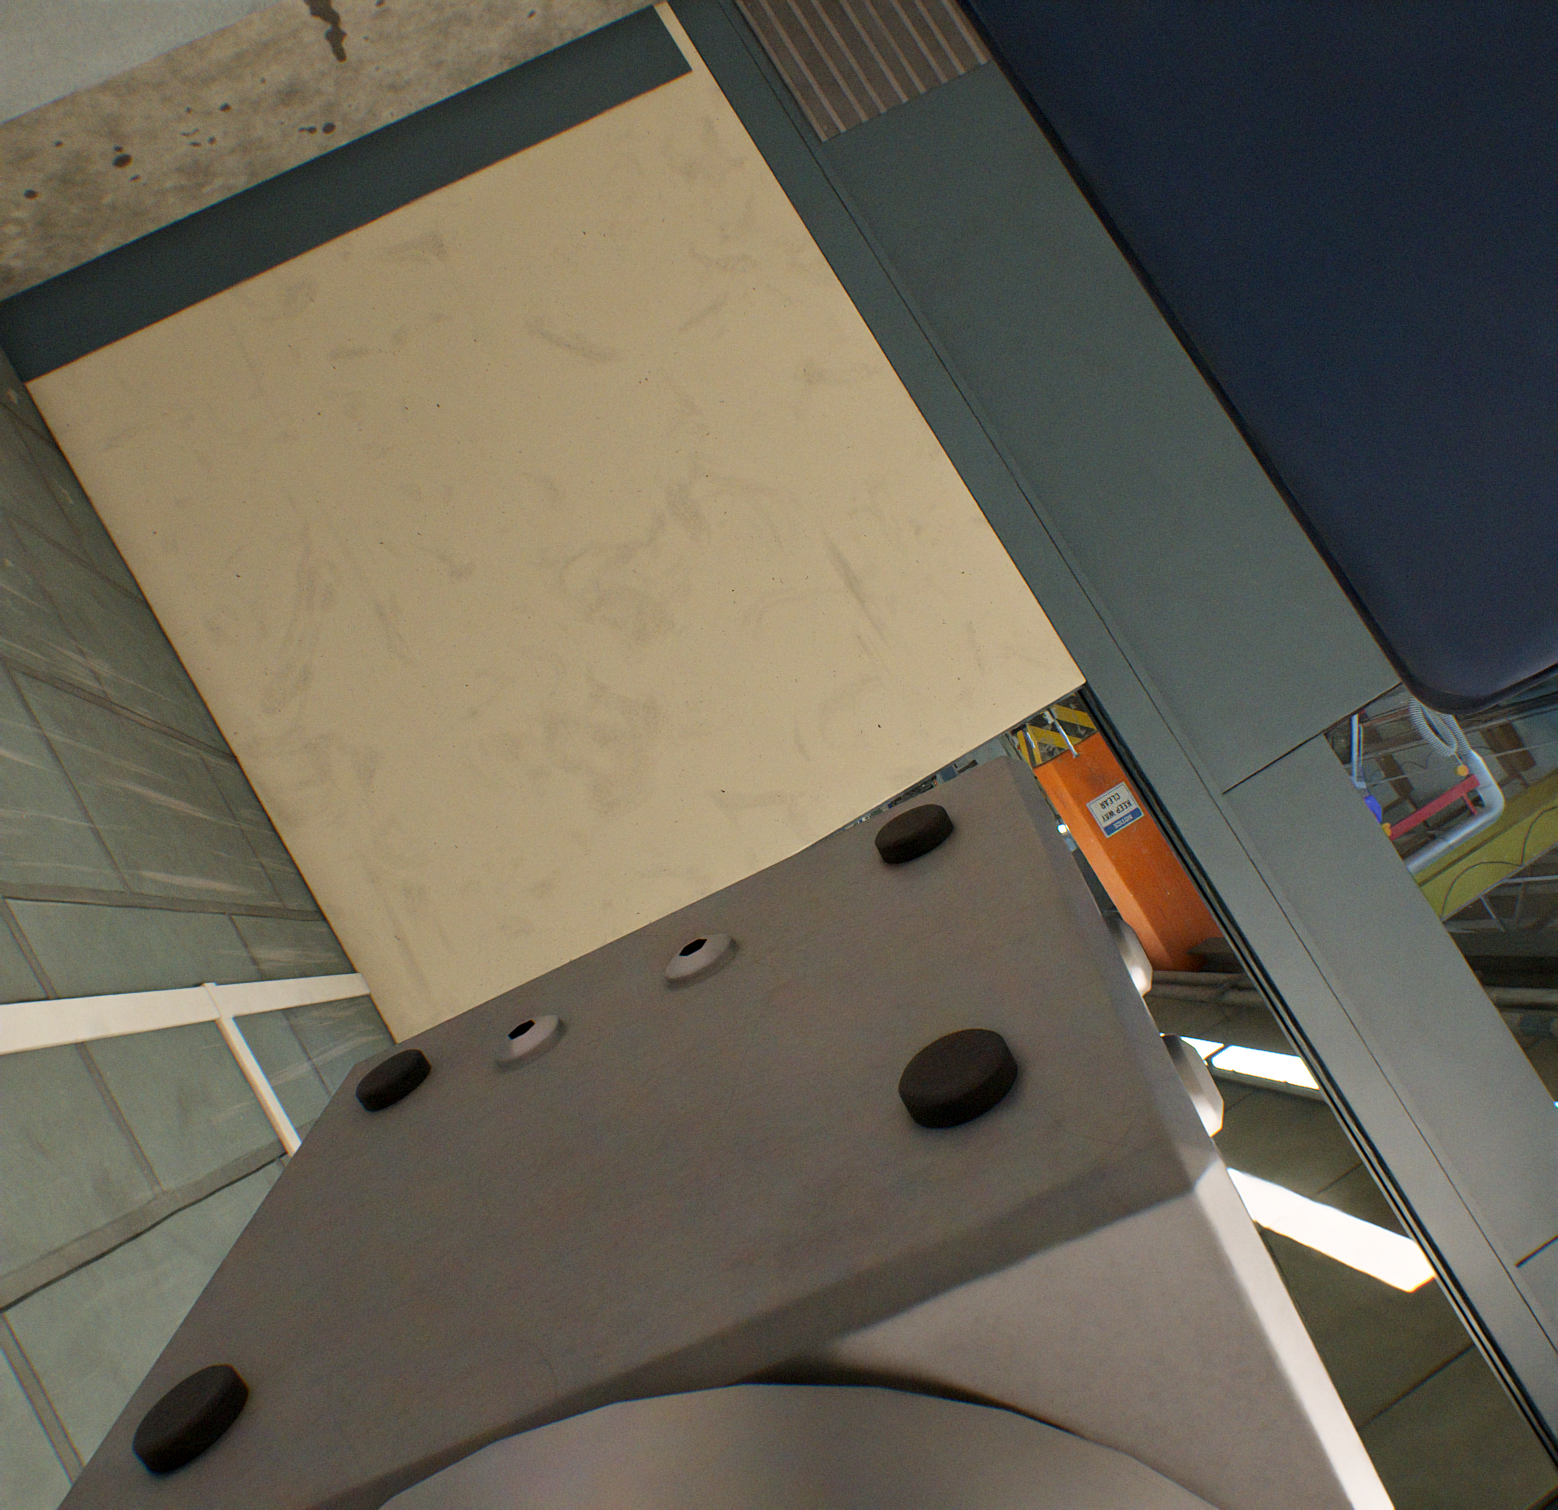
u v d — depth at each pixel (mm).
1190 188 234
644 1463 55
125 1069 774
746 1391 58
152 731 1228
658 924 115
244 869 1266
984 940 83
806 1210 66
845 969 89
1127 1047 65
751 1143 74
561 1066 97
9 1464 493
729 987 95
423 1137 98
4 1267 557
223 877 1184
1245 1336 58
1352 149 223
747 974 96
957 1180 62
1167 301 244
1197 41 227
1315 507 242
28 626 1055
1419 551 236
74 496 1453
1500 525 230
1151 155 235
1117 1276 57
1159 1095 61
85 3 332
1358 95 220
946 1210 60
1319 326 232
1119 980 73
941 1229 59
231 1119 887
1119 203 240
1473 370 225
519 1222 79
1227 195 232
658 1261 68
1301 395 237
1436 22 213
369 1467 64
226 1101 896
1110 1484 57
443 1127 97
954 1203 60
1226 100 228
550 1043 102
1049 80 238
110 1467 76
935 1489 53
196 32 358
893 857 101
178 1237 721
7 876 767
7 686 937
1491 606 234
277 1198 101
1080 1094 63
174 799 1174
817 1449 55
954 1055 68
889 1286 59
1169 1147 57
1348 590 247
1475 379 225
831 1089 75
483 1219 81
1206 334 241
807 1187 67
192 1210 755
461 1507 56
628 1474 54
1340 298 230
